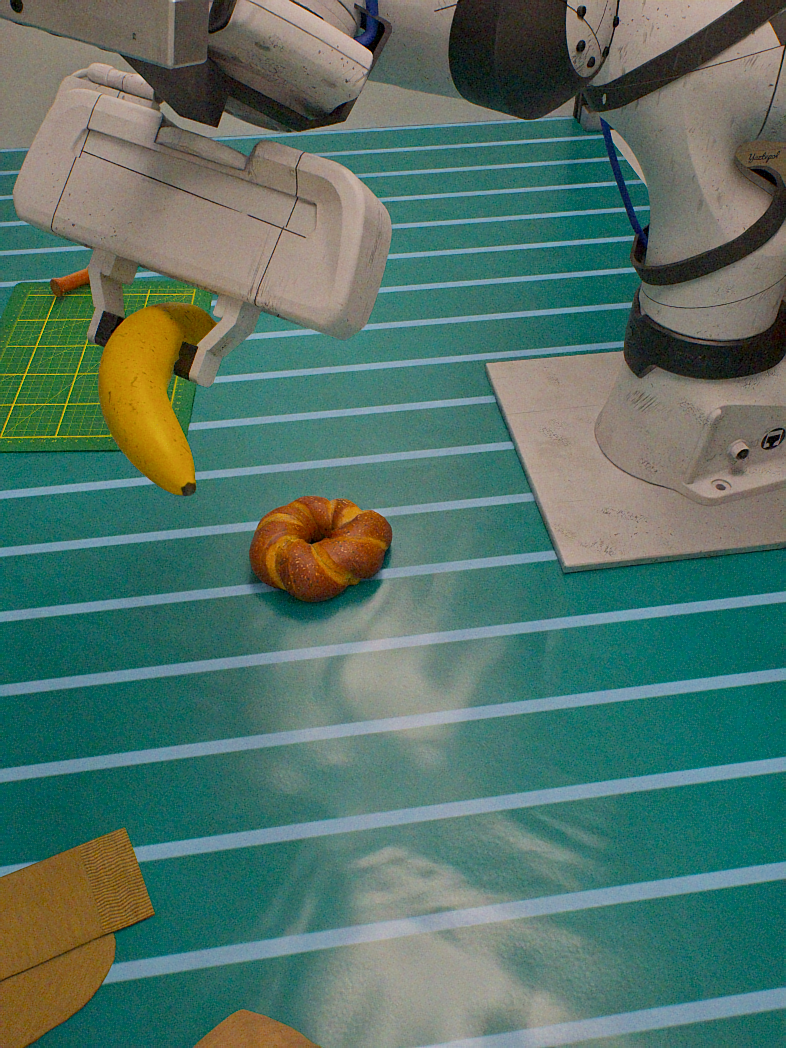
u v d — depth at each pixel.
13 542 0.845
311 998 0.580
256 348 1.055
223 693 0.734
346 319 0.486
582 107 1.455
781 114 0.682
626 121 0.714
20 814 0.663
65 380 1.008
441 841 0.650
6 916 0.611
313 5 0.478
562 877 0.633
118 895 0.621
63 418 0.963
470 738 0.707
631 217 0.835
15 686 0.738
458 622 0.784
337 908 0.618
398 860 0.641
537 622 0.785
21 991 0.580
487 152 1.404
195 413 0.974
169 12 0.379
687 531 0.845
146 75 0.458
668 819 0.663
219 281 0.499
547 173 1.357
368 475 0.909
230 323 0.505
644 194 1.313
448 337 1.071
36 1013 0.571
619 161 1.385
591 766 0.691
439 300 1.125
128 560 0.831
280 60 0.446
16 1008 0.573
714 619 0.788
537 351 1.053
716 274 0.762
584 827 0.658
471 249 1.208
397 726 0.714
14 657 0.757
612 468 0.903
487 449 0.937
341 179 0.472
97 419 0.963
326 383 1.011
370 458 0.927
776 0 0.646
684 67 0.667
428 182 1.336
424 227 1.247
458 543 0.847
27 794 0.674
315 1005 0.577
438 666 0.753
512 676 0.747
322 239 0.482
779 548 0.842
